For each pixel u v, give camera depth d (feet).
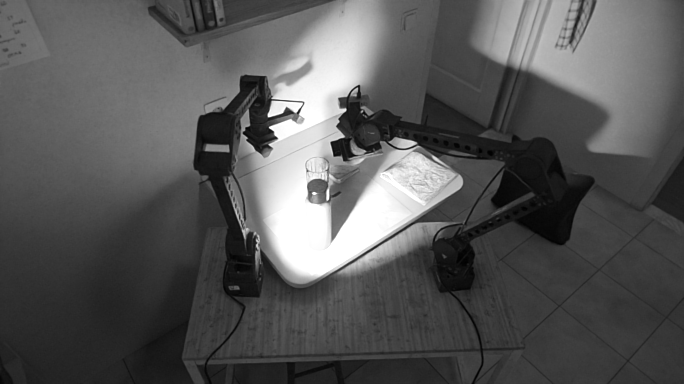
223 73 4.865
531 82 9.174
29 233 4.536
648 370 6.386
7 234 4.401
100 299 5.595
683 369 6.396
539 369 6.394
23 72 3.711
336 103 6.198
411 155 5.669
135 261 5.596
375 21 5.782
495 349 4.184
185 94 4.730
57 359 5.716
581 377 6.316
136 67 4.259
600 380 6.288
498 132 10.081
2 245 4.432
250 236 4.267
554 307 7.078
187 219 5.731
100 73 4.090
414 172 5.507
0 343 4.884
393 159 5.690
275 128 5.773
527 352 6.568
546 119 9.265
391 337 4.232
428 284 4.634
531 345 6.642
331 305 4.461
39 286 4.954
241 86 4.571
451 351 4.178
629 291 7.287
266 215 5.033
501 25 8.752
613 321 6.914
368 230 4.892
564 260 7.700
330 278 4.677
